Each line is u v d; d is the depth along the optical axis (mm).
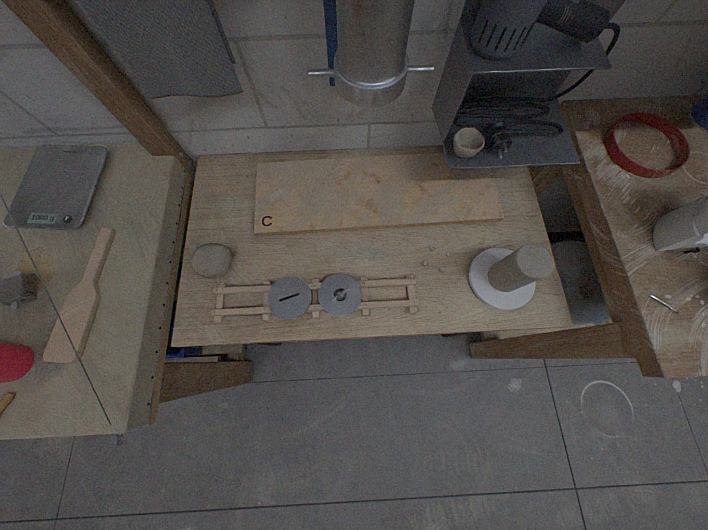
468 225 694
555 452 1169
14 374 511
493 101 621
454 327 618
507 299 625
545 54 456
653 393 1238
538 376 1260
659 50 553
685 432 1191
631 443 1179
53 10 409
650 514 1104
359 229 686
